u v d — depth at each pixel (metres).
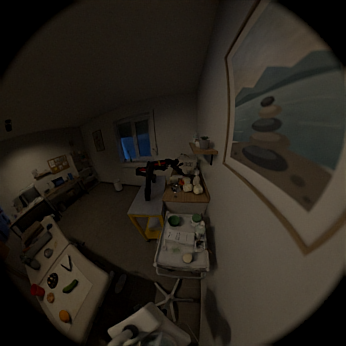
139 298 0.324
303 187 0.062
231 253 0.267
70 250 0.286
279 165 0.126
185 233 0.510
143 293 0.388
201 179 1.174
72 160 1.624
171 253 0.420
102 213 1.471
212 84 0.489
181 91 1.252
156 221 1.122
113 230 1.150
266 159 0.169
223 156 0.464
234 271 0.192
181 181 0.934
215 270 0.345
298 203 0.068
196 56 0.438
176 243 0.480
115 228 1.196
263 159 0.181
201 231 0.453
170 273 0.641
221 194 0.517
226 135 0.405
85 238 0.847
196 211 0.877
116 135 1.967
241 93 0.215
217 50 0.225
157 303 0.283
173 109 1.509
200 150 0.607
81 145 2.042
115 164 2.322
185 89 1.176
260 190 0.190
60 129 1.179
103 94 0.861
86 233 0.940
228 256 0.280
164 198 0.853
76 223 1.049
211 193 0.739
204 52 0.371
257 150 0.204
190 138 1.744
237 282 0.141
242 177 0.284
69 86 0.341
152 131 1.771
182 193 0.918
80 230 0.946
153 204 0.819
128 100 1.349
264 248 0.121
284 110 0.083
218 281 0.257
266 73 0.078
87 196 1.960
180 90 1.214
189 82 0.951
